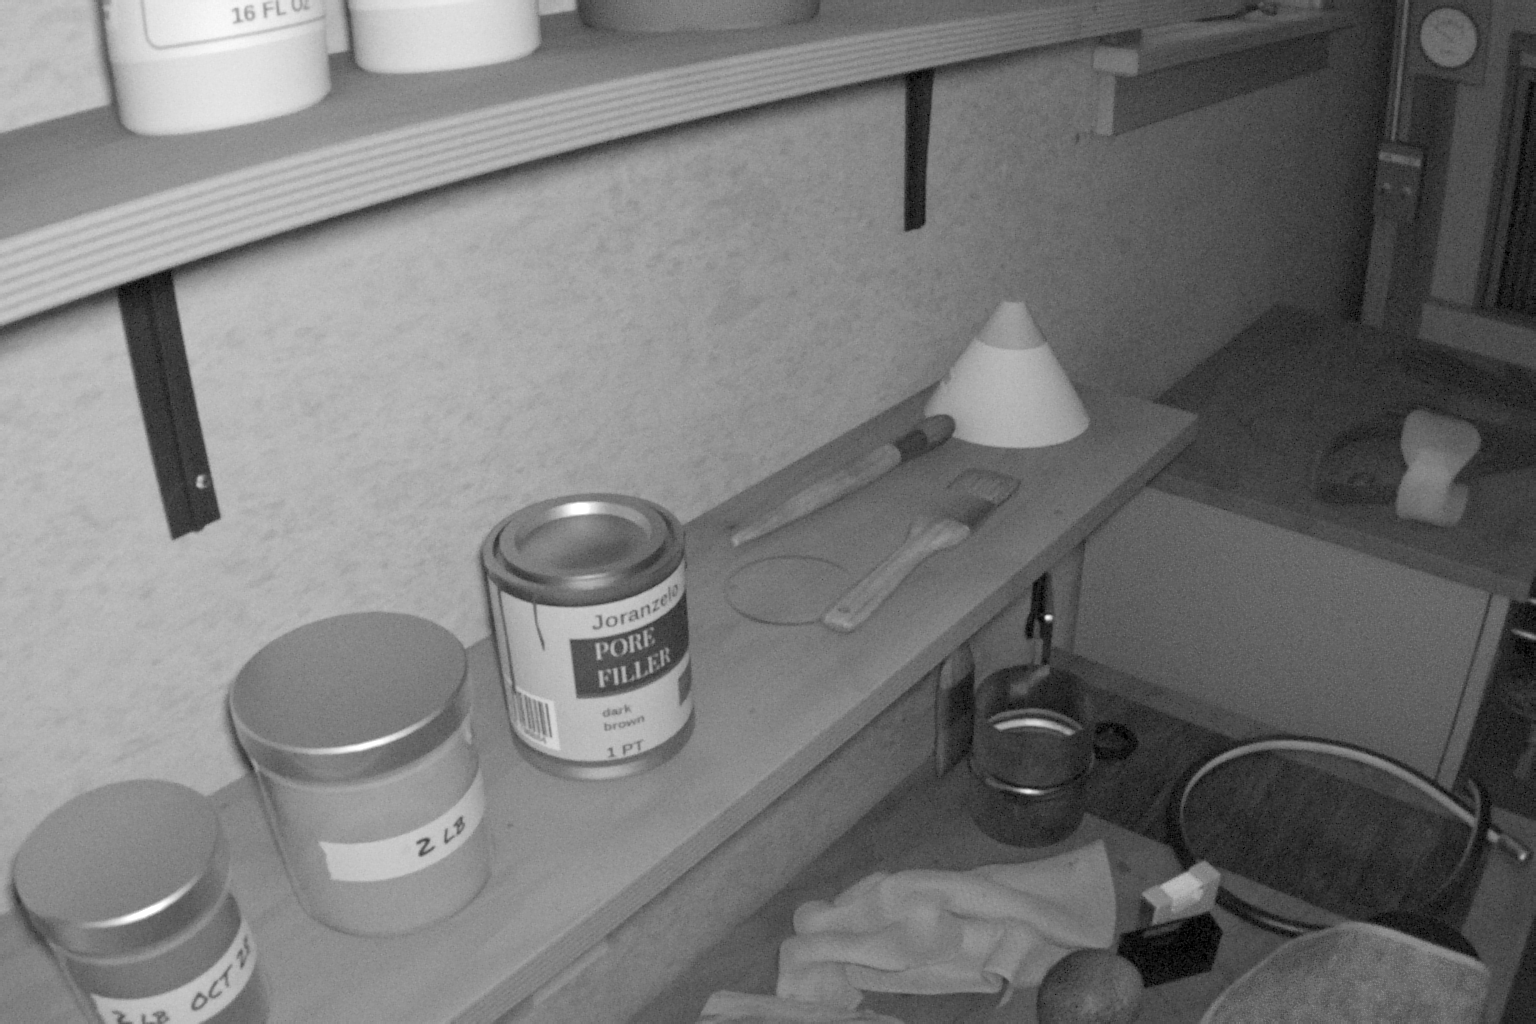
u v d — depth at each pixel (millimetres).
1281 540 1175
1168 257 1330
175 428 489
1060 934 916
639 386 735
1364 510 1141
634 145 676
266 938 475
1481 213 2257
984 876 998
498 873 514
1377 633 1141
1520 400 1367
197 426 503
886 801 1106
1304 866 1000
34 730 484
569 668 540
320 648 484
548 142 372
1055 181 1074
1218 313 1512
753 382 818
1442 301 2360
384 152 328
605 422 721
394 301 582
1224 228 1454
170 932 377
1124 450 866
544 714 556
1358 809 1058
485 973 464
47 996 437
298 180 309
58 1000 436
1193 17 728
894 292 920
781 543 760
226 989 404
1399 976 728
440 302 604
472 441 646
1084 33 620
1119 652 1345
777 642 667
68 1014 430
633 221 693
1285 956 832
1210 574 1239
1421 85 1905
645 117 401
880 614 689
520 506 686
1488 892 954
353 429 584
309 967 463
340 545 596
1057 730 1098
